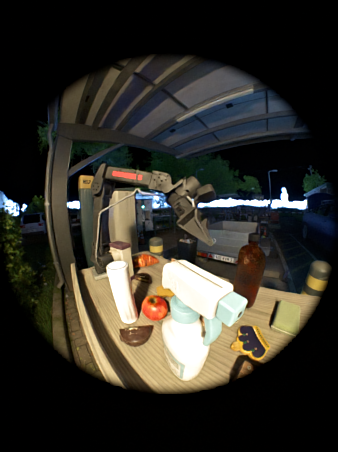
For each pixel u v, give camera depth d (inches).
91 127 47.05
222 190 426.78
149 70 24.03
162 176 13.11
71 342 20.54
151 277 17.68
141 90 35.22
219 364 4.34
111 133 58.59
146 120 61.59
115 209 33.81
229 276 65.79
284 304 6.99
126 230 36.40
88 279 15.68
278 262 68.95
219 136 85.84
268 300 9.27
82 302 8.75
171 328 4.10
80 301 8.81
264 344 4.52
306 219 96.80
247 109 44.58
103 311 9.81
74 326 27.71
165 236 190.14
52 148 36.34
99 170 14.05
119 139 63.53
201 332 3.79
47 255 85.25
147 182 13.93
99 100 34.75
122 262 9.17
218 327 2.64
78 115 35.92
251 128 64.59
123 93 34.84
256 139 75.95
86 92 24.51
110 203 35.39
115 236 35.15
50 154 36.31
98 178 14.21
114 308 10.55
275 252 87.95
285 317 5.57
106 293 13.00
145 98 37.95
